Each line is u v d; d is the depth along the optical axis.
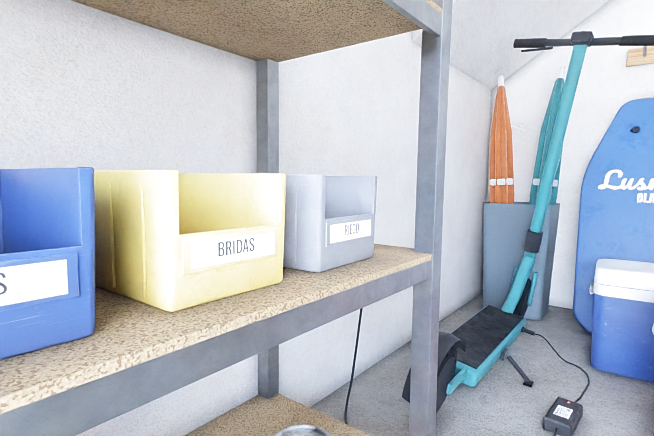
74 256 0.293
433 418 0.718
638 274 1.305
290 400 0.937
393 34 0.717
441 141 0.665
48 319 0.286
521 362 1.431
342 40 0.749
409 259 0.623
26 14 0.569
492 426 1.057
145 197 0.367
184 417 0.811
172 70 0.740
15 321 0.272
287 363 1.042
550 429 1.036
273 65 0.882
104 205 0.416
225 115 0.837
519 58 1.982
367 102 1.250
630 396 1.223
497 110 1.968
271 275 0.456
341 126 1.154
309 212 0.519
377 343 1.403
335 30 0.700
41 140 0.591
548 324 1.817
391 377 1.305
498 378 1.311
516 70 2.098
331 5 0.602
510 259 1.896
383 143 1.343
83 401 0.258
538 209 1.612
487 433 1.027
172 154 0.750
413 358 0.708
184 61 0.757
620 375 1.353
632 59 1.825
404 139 1.456
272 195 0.475
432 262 0.674
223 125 0.835
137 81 0.692
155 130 0.722
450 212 1.851
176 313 0.362
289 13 0.632
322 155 1.095
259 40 0.755
